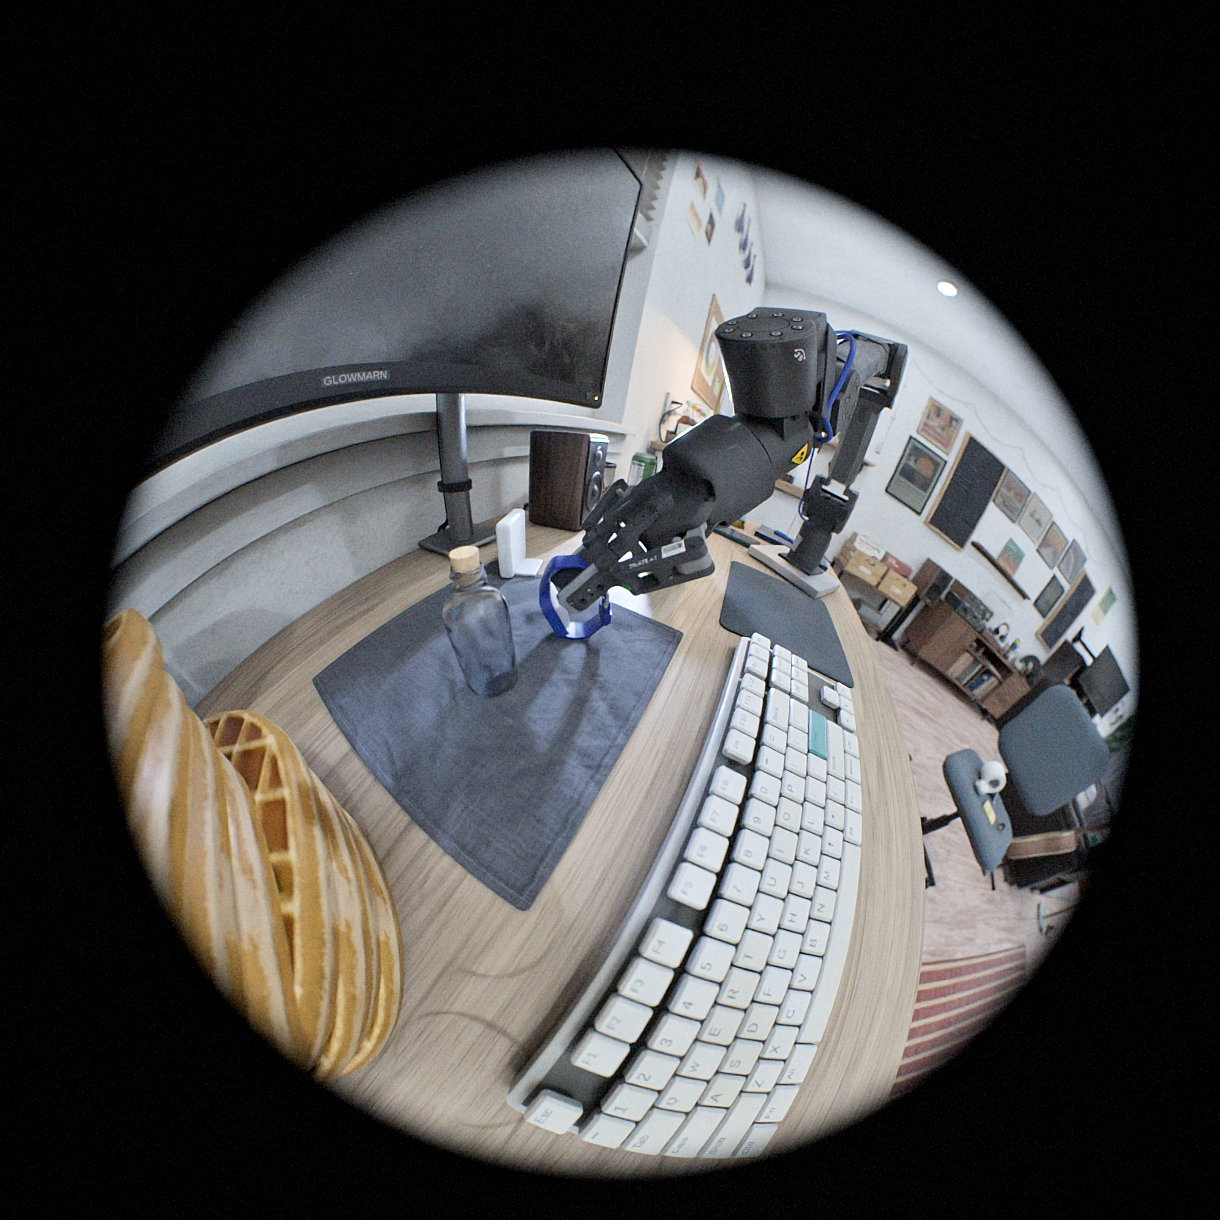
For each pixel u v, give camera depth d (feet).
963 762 1.629
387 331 0.166
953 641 4.777
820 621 1.136
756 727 0.527
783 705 0.587
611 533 0.709
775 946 0.246
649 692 0.676
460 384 0.359
